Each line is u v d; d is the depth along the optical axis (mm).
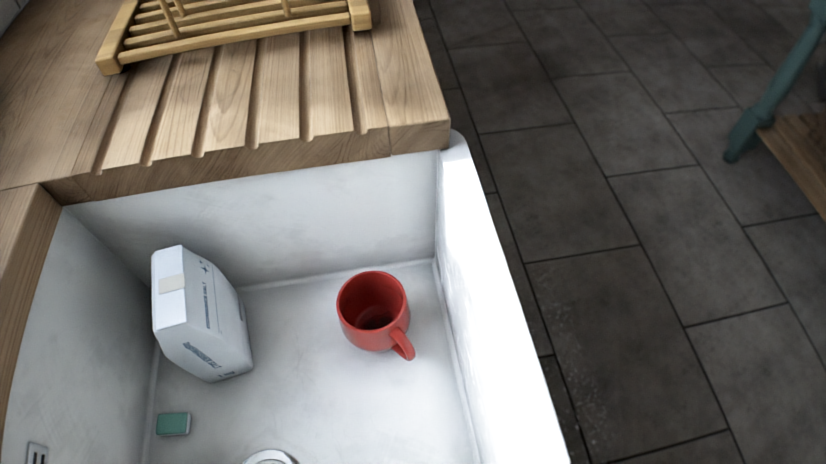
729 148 1581
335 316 575
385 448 484
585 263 1369
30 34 535
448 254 484
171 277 425
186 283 430
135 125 407
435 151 450
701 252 1388
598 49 2039
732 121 1756
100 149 394
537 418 294
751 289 1308
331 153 414
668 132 1711
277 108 415
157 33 453
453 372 532
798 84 1929
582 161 1618
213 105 420
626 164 1610
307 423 499
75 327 404
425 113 408
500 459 358
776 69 1992
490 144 1671
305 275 602
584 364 1187
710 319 1255
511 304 343
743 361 1177
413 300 588
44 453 323
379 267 615
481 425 431
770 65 2010
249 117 413
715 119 1760
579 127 1724
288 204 477
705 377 1158
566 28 2143
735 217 1470
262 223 495
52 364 362
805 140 1384
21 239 337
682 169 1595
